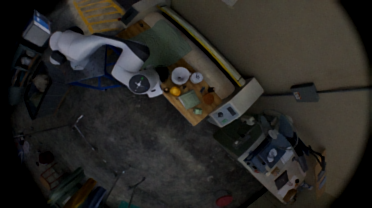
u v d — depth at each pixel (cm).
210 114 96.0
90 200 62.6
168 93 92.6
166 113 182.9
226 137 157.0
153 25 89.6
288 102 87.2
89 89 164.0
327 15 20.1
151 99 180.1
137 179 171.8
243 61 101.7
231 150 125.8
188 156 186.2
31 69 128.6
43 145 134.2
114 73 40.1
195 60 92.7
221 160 194.5
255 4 48.6
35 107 97.9
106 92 169.2
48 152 130.0
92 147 148.7
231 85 97.4
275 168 112.2
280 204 135.4
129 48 37.8
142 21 90.0
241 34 78.5
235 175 198.6
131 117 174.8
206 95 94.5
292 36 46.6
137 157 173.9
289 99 83.9
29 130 123.7
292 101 81.9
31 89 89.3
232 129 164.0
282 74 74.3
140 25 89.5
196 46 94.9
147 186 173.8
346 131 37.5
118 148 169.6
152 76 43.2
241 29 74.4
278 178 112.7
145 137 177.2
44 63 89.9
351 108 30.4
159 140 180.3
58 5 134.9
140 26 89.8
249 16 59.6
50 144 140.2
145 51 40.4
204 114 96.3
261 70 91.2
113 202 159.1
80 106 160.2
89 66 83.8
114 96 171.3
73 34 29.5
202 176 188.9
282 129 63.7
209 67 93.6
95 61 84.8
